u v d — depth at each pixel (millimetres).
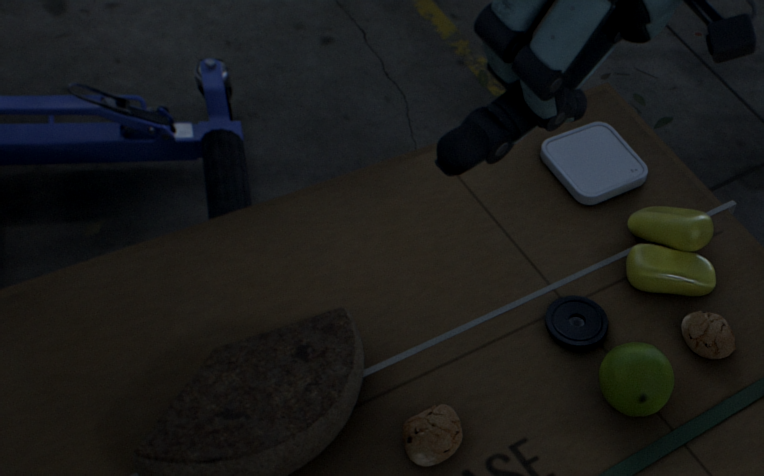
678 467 907
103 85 2014
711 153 2308
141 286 884
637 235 1024
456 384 901
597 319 963
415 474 846
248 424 777
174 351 858
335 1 2289
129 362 844
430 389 893
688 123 2344
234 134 1875
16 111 1742
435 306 941
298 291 916
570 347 943
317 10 2260
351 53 2215
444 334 926
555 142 1070
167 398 834
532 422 898
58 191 1862
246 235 936
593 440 902
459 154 593
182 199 1913
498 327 944
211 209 1782
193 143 1879
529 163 1064
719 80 2450
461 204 1014
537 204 1037
